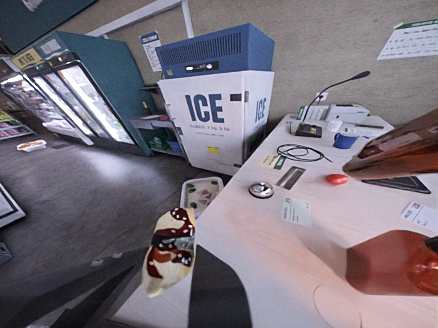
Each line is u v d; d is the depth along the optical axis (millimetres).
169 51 1009
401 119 1156
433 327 206
